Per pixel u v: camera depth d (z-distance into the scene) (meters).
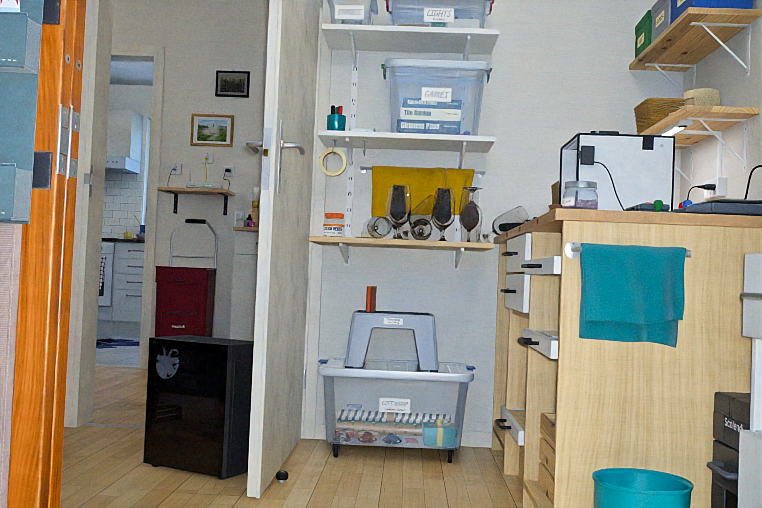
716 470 1.741
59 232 1.124
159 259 5.484
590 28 3.397
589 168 2.622
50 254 1.105
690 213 1.926
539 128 3.391
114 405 3.976
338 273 3.399
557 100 3.392
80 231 3.425
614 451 1.925
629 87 3.384
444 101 3.125
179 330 5.090
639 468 1.922
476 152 3.396
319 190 3.398
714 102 2.634
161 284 5.112
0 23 1.055
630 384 1.929
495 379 3.316
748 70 2.705
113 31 5.542
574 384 1.933
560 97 3.392
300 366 3.242
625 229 1.940
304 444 3.255
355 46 3.316
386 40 3.252
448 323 3.378
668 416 1.923
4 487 1.112
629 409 1.927
